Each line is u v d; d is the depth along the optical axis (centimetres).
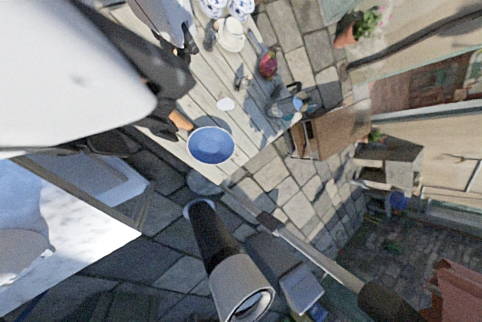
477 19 120.6
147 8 18.4
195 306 160.6
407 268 291.6
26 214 32.3
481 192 216.4
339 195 284.6
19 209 31.6
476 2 115.7
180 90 7.0
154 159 106.6
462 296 17.1
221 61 49.0
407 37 150.3
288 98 51.1
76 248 38.2
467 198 224.9
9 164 29.5
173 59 5.7
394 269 298.6
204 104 49.5
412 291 265.0
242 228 169.6
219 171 58.4
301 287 119.7
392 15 138.1
